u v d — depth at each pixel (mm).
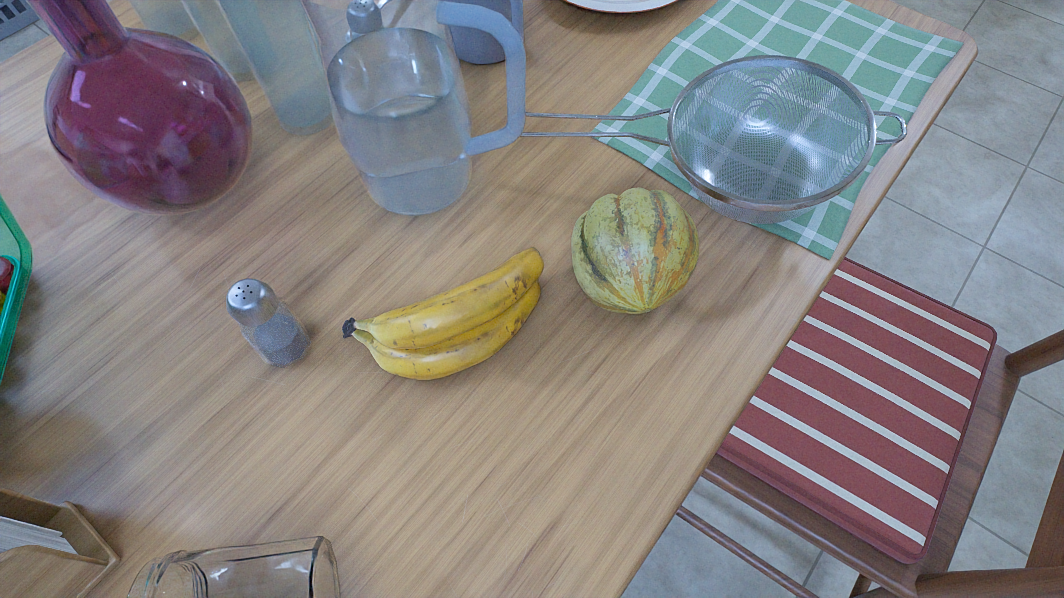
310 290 519
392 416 465
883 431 715
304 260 534
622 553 417
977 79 1706
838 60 654
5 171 585
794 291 517
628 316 506
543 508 432
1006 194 1508
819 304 797
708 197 560
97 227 552
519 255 477
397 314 438
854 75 642
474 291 437
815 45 665
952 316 793
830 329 777
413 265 531
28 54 665
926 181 1529
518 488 439
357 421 463
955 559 1103
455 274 526
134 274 528
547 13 696
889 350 764
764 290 518
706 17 689
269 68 653
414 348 444
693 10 697
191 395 474
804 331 776
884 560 684
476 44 629
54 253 537
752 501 721
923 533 665
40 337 499
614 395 472
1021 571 549
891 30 676
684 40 670
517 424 462
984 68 1727
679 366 484
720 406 468
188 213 559
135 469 446
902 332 778
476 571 412
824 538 696
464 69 651
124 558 417
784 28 679
